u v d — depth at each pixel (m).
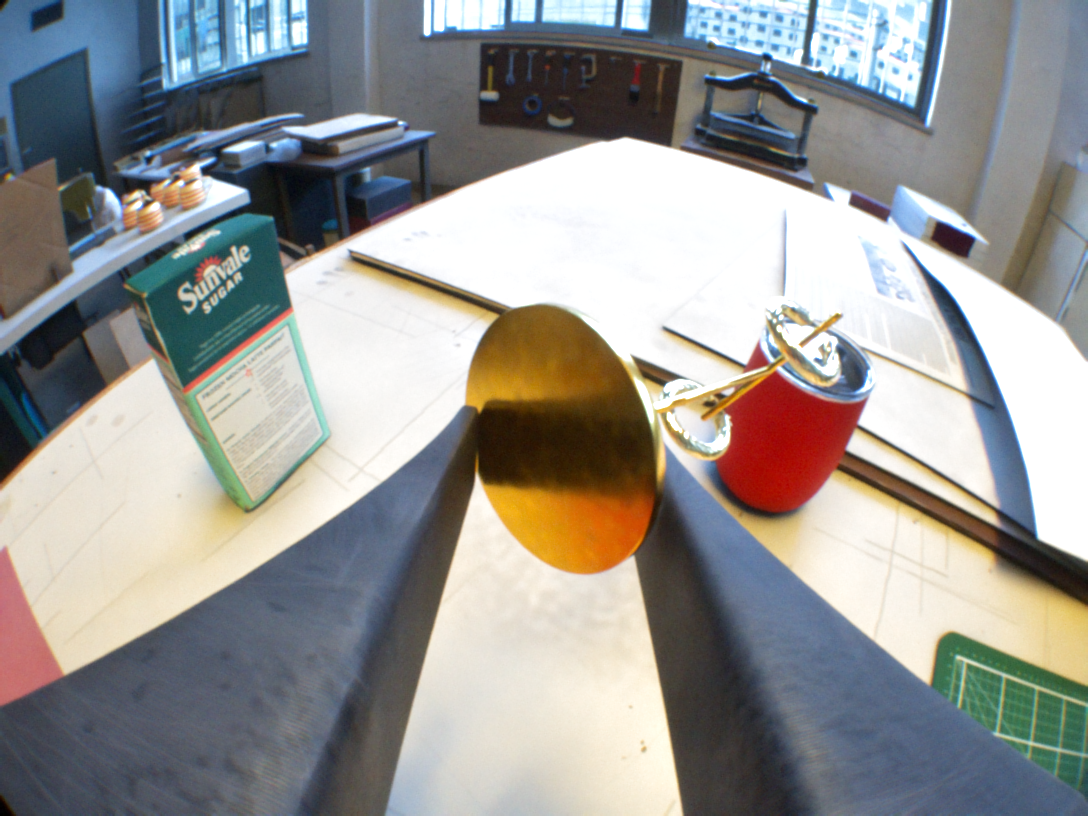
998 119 1.390
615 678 0.236
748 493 0.306
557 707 0.223
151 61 3.156
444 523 0.067
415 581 0.051
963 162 1.702
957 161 1.719
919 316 0.522
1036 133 1.250
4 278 0.664
